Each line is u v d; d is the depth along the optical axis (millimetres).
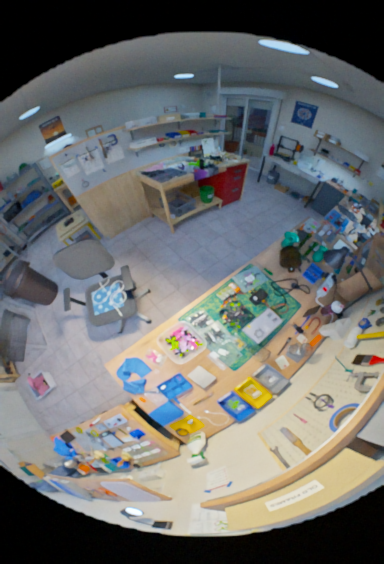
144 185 1702
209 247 1980
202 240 2028
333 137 1105
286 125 1530
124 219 1959
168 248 1975
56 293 1674
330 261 653
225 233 2084
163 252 1950
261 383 720
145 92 1040
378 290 649
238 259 1907
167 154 1467
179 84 1058
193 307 906
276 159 1990
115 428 521
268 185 2723
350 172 1515
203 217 2220
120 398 1210
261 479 143
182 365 770
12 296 1021
